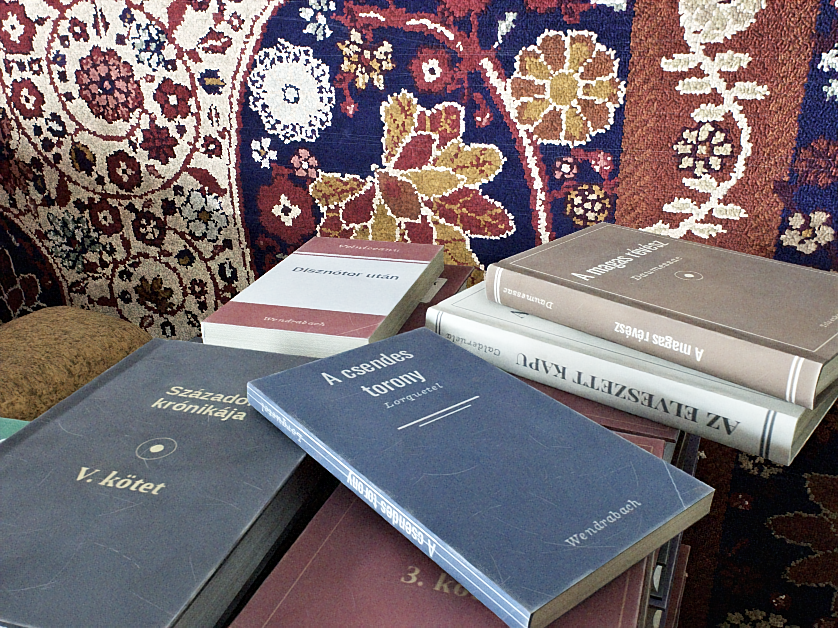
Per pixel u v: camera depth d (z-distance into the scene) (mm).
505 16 643
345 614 280
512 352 477
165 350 450
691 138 630
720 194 639
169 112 804
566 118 658
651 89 627
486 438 349
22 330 761
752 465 712
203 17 752
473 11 650
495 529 294
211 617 293
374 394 377
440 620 276
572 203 684
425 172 722
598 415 440
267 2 724
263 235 826
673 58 612
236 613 322
